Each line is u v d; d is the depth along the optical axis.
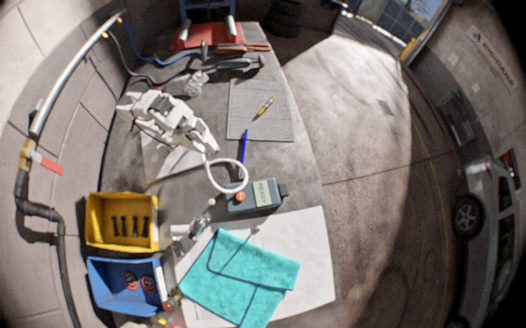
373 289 0.991
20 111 0.103
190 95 0.539
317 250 0.385
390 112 1.959
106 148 0.488
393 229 1.243
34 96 0.139
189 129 0.308
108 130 0.501
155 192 0.409
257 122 0.521
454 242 1.128
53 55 0.163
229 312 0.303
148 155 0.435
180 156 0.443
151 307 0.263
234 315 0.300
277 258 0.361
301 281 0.349
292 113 0.554
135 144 0.457
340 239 1.196
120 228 0.353
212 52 0.634
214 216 0.402
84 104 0.348
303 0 2.149
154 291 0.298
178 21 1.430
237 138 0.491
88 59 0.320
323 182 1.389
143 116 0.273
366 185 1.416
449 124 2.369
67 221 0.249
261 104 0.553
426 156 1.735
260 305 0.315
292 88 1.818
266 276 0.345
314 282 0.348
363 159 1.532
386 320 0.802
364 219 1.276
